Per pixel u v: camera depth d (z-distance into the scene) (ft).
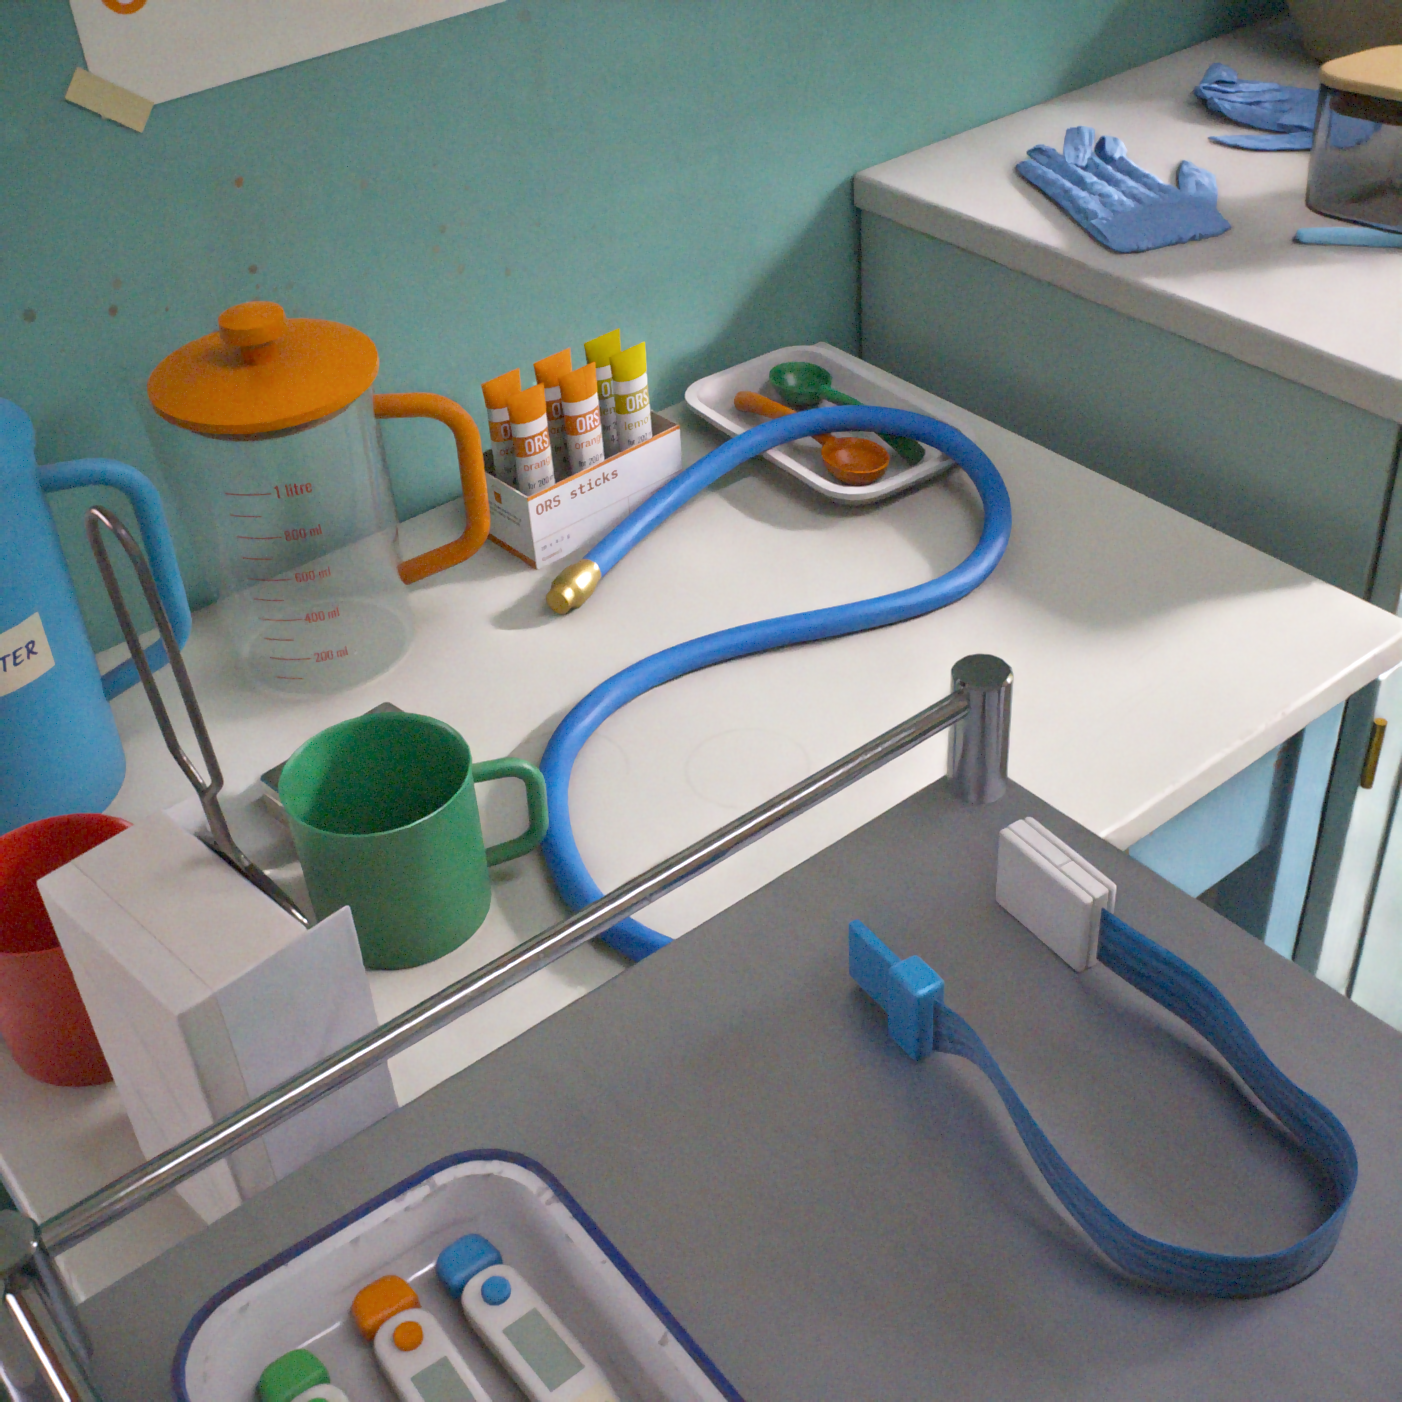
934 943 2.009
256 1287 1.617
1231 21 4.552
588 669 3.126
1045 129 4.075
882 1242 1.700
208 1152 1.639
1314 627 3.100
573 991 2.517
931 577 3.292
